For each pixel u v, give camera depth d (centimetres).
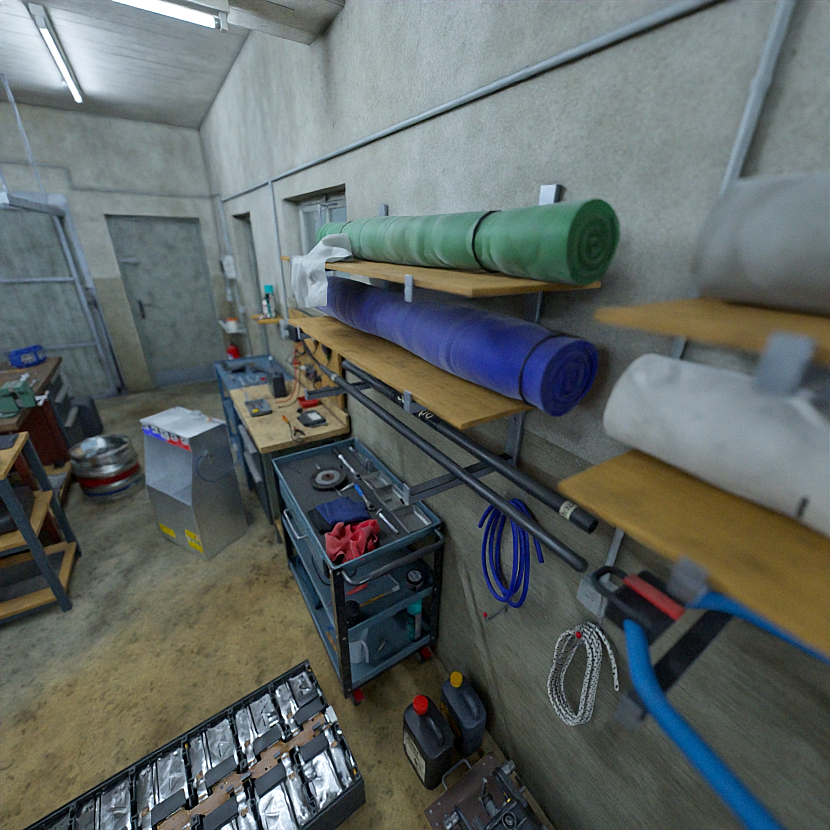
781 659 64.4
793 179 39.1
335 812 126.0
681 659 55.4
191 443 209.3
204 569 229.6
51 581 192.9
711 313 41.2
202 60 253.9
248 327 426.3
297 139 192.7
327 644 173.0
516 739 139.7
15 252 379.7
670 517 45.5
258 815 121.6
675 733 45.1
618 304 74.6
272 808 124.4
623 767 99.1
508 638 130.3
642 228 68.1
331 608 154.3
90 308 425.8
